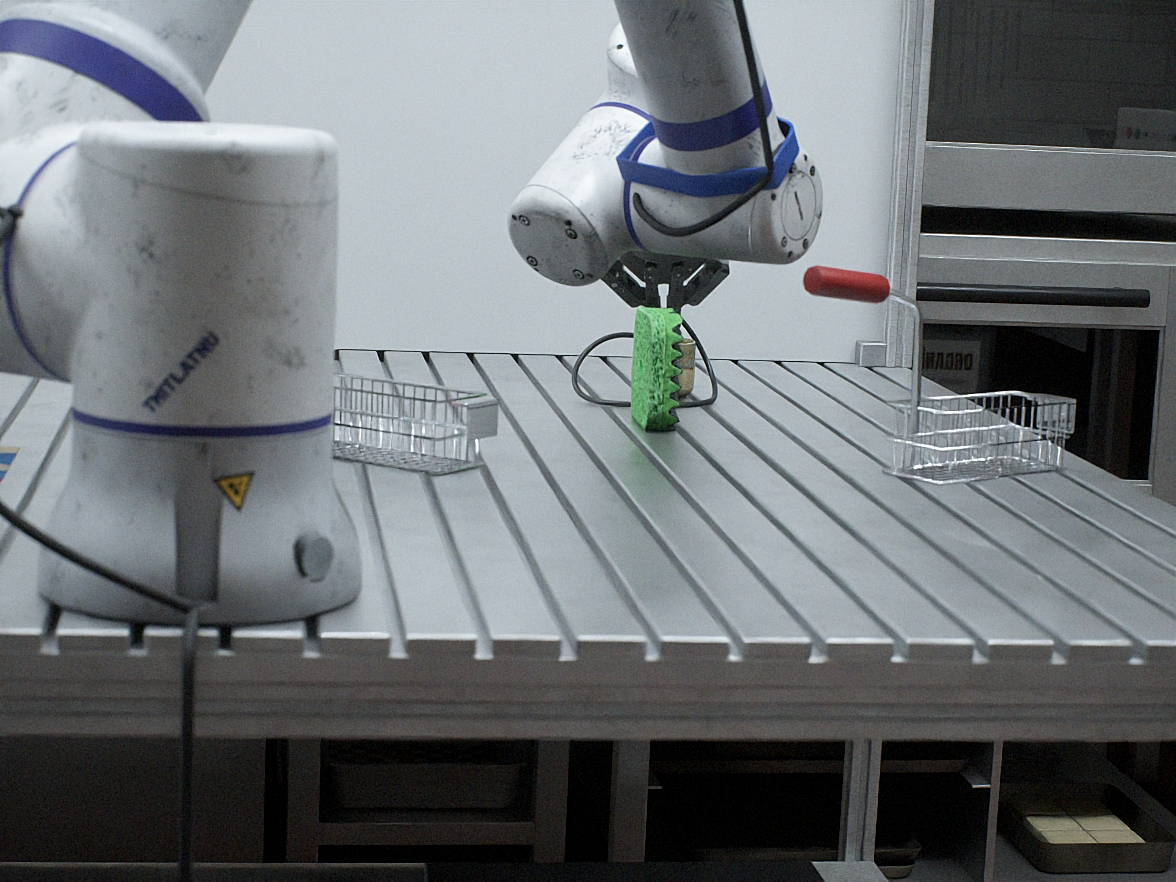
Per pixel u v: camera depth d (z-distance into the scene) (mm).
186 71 1570
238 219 1379
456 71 2634
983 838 3038
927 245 2879
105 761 2861
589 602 1499
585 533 1748
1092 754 3668
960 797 3138
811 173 1980
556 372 2558
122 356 1395
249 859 2905
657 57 1876
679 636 1421
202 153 1369
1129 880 3098
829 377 2615
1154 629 1491
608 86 2112
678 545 1685
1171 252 2923
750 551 1675
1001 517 1843
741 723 1442
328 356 1450
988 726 1463
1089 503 1919
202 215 1374
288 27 2603
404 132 2637
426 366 2560
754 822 3203
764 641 1425
